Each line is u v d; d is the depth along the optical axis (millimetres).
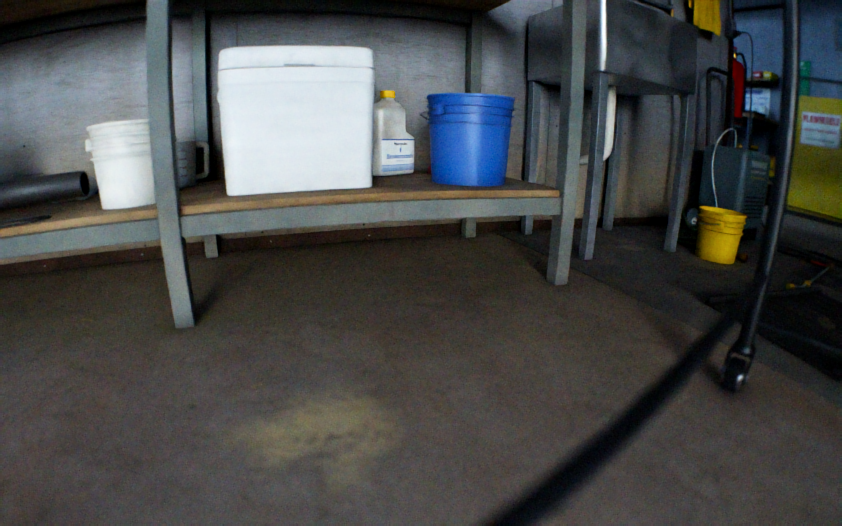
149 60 684
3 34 908
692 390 653
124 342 793
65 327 841
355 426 588
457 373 730
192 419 580
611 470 493
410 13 1341
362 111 973
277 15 1254
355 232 1592
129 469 466
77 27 1039
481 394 669
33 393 588
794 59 458
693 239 1714
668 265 1369
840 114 2519
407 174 1399
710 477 459
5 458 434
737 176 1719
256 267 1289
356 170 1018
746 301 465
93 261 1302
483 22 1477
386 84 1450
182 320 868
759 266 582
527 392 672
